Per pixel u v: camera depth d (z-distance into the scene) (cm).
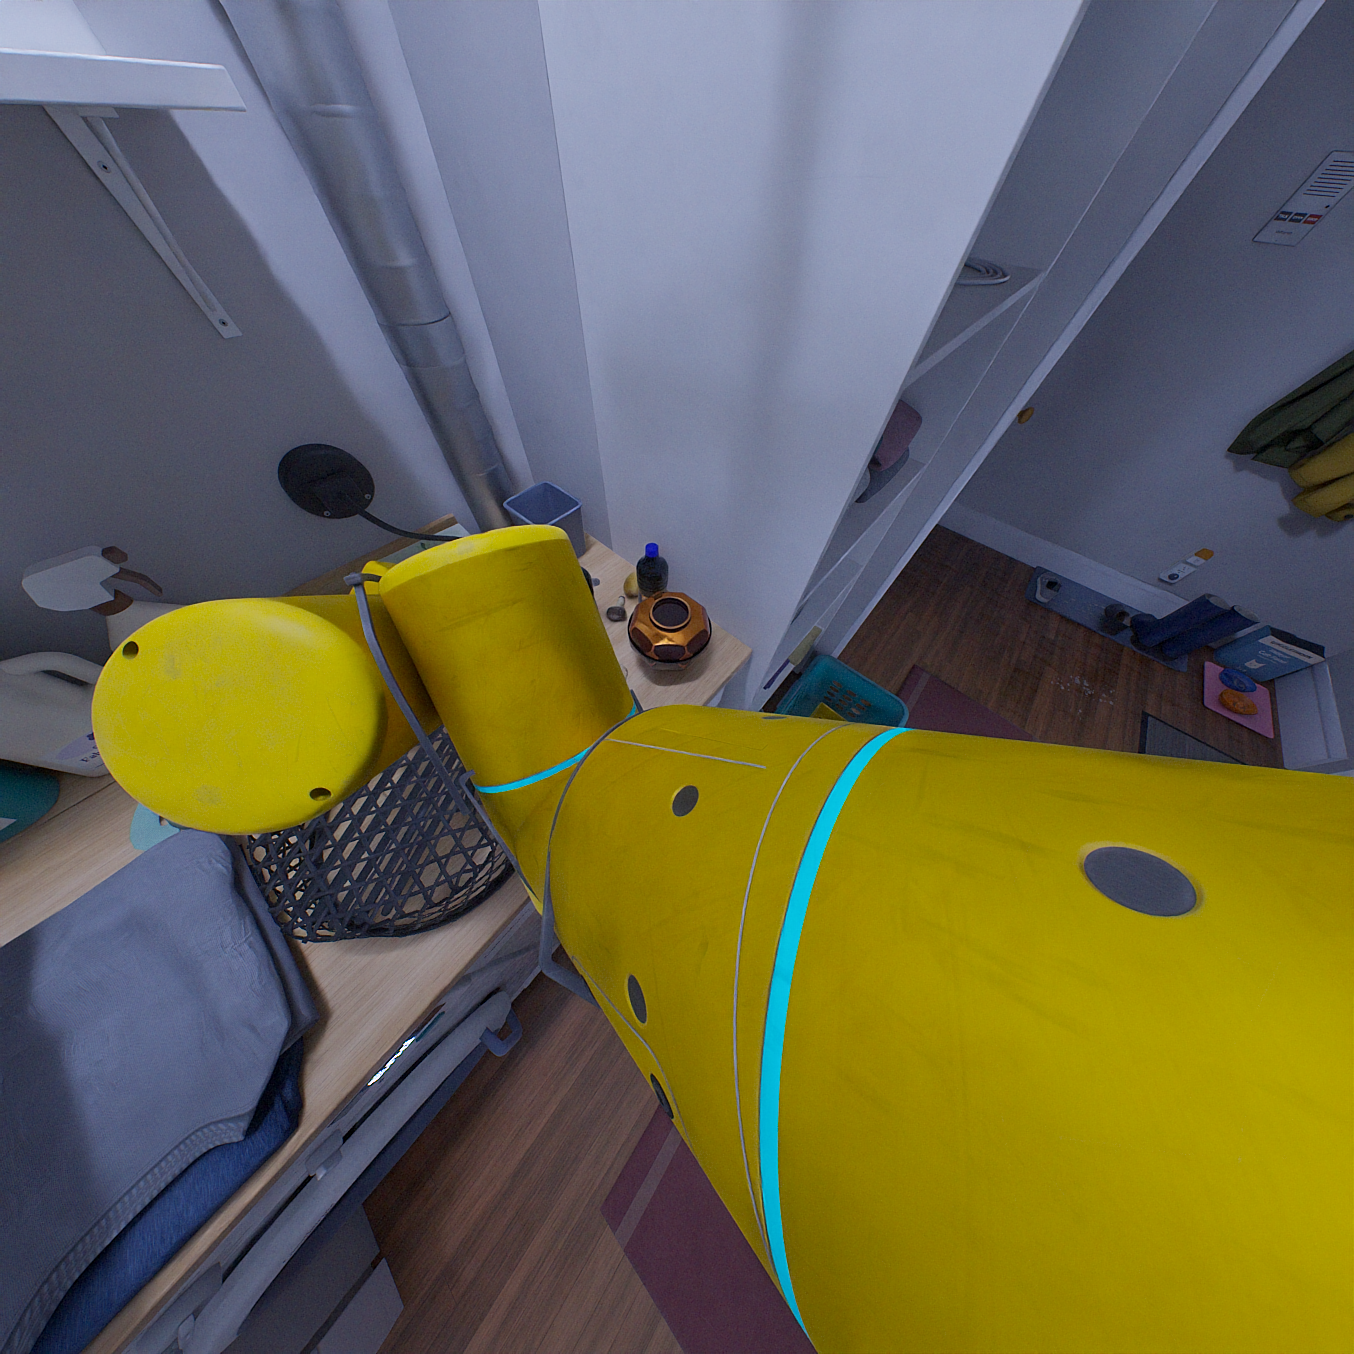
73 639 52.9
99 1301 30.1
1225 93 46.2
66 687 49.8
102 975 38.3
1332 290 122.8
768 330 37.4
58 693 49.1
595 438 67.0
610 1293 80.9
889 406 34.4
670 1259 83.2
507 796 18.1
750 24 26.4
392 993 43.2
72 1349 29.1
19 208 35.8
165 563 55.5
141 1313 31.5
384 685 16.2
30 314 38.8
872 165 26.5
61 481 45.4
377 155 43.6
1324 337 128.0
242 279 47.1
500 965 66.8
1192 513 170.3
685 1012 6.6
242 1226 39.6
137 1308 31.6
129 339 43.6
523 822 18.2
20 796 50.2
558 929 11.7
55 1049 35.7
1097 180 54.0
